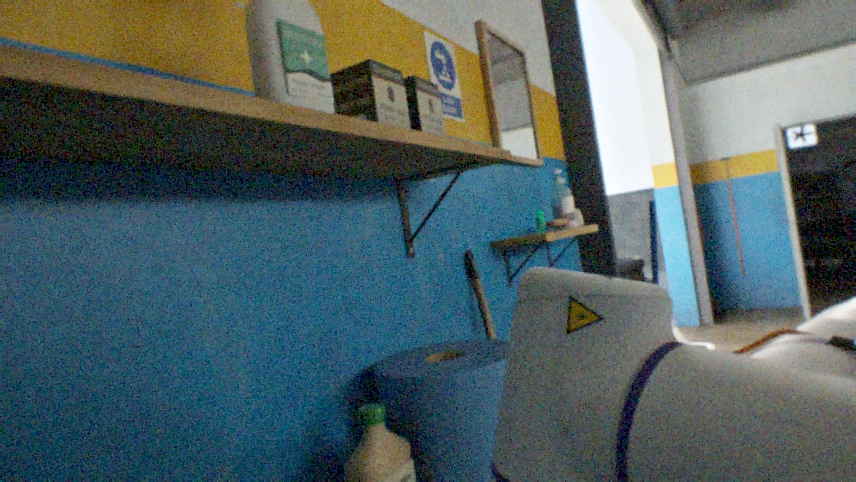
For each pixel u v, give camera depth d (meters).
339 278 0.881
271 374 0.734
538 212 1.467
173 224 0.640
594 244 2.091
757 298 6.198
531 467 0.306
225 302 0.687
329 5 0.958
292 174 0.821
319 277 0.841
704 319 5.763
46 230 0.523
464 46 1.440
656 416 0.254
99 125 0.445
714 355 0.270
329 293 0.856
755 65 8.291
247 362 0.703
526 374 0.318
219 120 0.481
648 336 0.295
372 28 1.067
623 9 4.670
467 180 1.344
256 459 0.695
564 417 0.293
